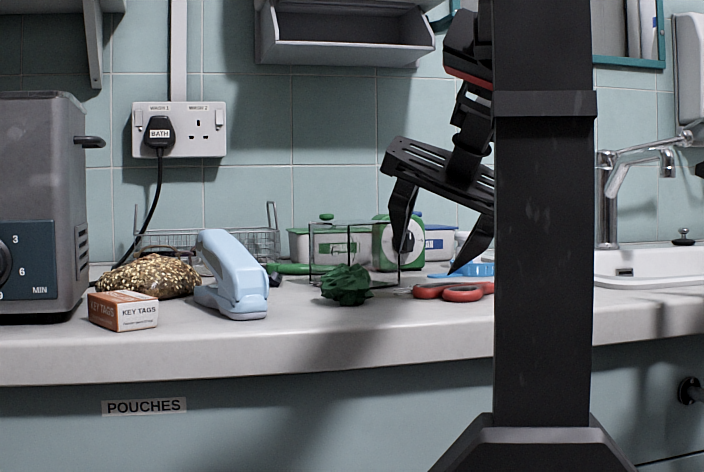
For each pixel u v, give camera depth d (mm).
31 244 589
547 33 283
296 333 596
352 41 1187
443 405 657
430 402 653
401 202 713
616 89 1337
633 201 1358
